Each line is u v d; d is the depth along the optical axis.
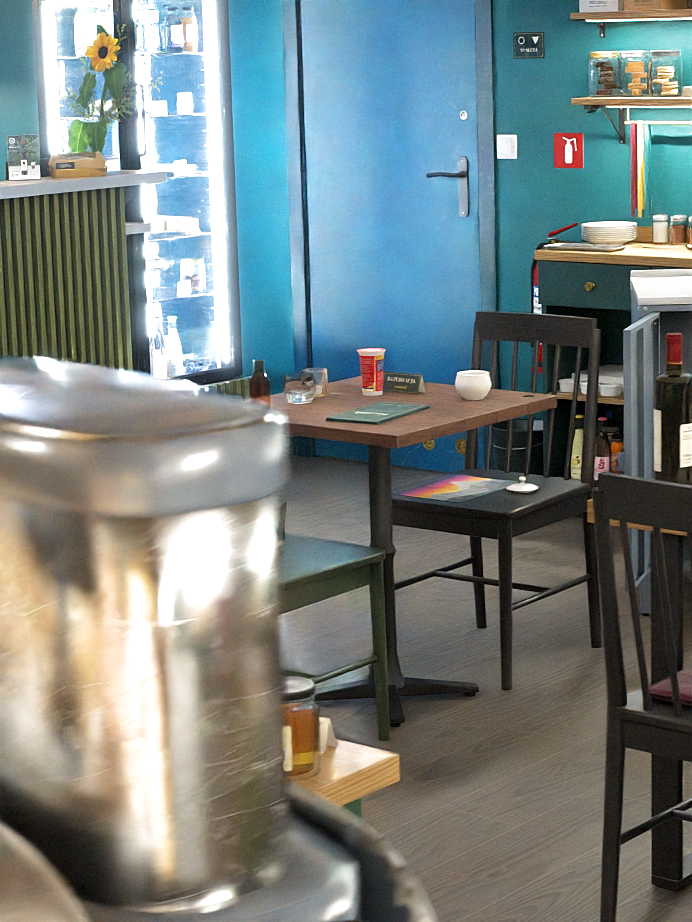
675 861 4.172
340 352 8.388
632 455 5.718
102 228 7.334
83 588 0.836
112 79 7.408
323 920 0.862
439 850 4.441
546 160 7.626
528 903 4.158
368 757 2.564
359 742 5.131
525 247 7.746
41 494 0.836
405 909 0.909
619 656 3.828
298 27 8.249
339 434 4.991
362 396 5.411
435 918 4.102
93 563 0.831
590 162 7.510
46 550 0.846
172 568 0.827
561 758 4.974
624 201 7.448
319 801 0.965
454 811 4.660
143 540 0.823
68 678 0.849
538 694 5.454
